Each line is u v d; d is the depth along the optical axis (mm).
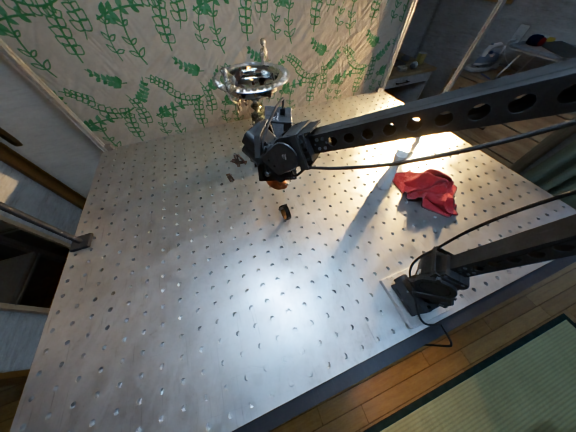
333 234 661
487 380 1014
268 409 412
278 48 925
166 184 828
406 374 1039
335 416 953
